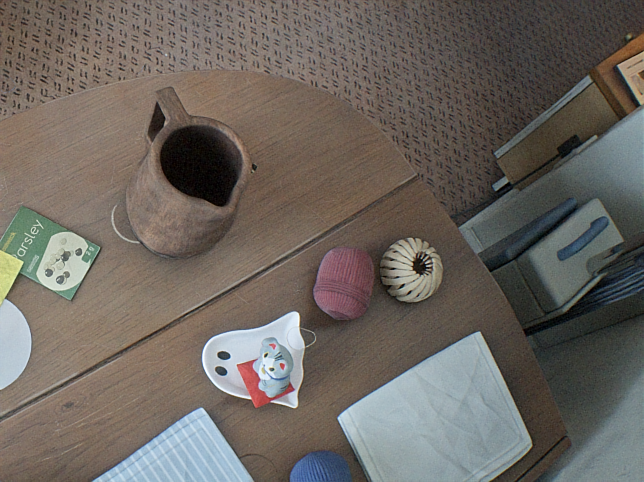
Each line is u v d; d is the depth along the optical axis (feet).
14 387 2.852
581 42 6.414
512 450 2.776
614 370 3.506
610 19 6.549
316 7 6.336
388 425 2.807
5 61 6.051
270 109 3.259
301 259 3.042
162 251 2.868
